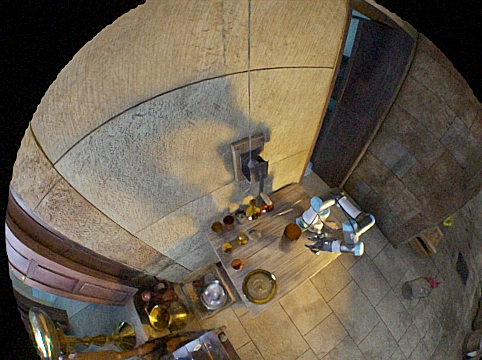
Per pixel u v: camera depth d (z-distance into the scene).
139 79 0.310
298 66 0.542
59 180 0.335
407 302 1.722
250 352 1.516
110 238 0.694
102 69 0.205
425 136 1.052
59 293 0.553
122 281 1.115
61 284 0.564
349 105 1.455
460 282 1.782
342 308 1.723
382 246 2.066
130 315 1.184
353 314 1.690
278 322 1.658
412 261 1.974
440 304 1.661
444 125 0.803
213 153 0.715
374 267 1.936
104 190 0.506
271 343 1.562
